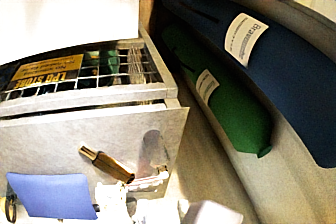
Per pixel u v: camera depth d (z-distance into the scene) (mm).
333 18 139
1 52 197
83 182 405
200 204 77
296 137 468
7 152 299
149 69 495
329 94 206
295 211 436
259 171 649
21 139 291
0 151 289
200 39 1021
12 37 192
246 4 590
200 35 1013
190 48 834
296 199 443
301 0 187
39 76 370
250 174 706
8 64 418
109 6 227
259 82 388
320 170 362
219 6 505
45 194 378
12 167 337
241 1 612
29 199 366
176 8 768
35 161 347
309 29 352
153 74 457
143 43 550
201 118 1061
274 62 324
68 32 232
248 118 514
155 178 492
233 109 555
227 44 455
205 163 834
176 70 1401
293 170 475
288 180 493
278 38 314
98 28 246
